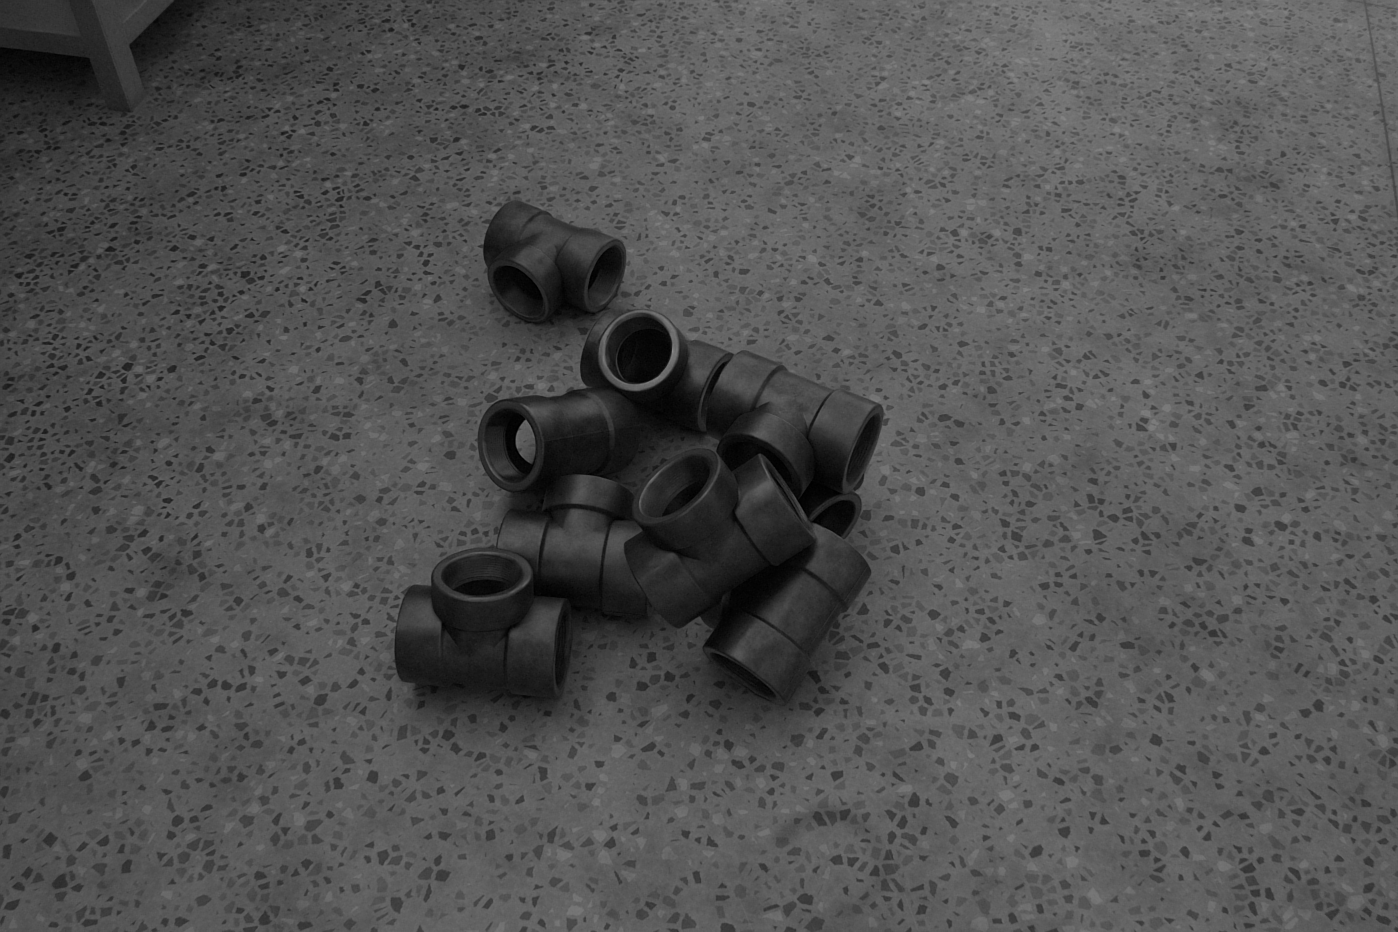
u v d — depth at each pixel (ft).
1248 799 3.140
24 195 4.760
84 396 4.070
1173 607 3.516
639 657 3.435
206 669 3.413
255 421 3.992
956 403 4.014
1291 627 3.466
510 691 3.262
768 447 3.267
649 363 4.050
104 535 3.706
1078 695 3.343
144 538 3.699
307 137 4.952
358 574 3.614
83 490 3.817
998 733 3.276
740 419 3.352
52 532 3.714
